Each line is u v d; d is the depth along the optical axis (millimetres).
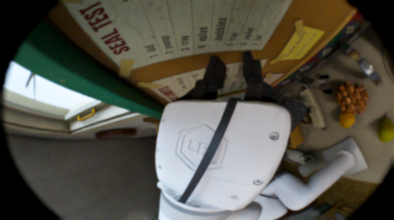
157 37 72
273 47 119
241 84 257
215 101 76
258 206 91
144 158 1263
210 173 58
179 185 65
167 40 80
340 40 72
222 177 54
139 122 441
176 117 87
